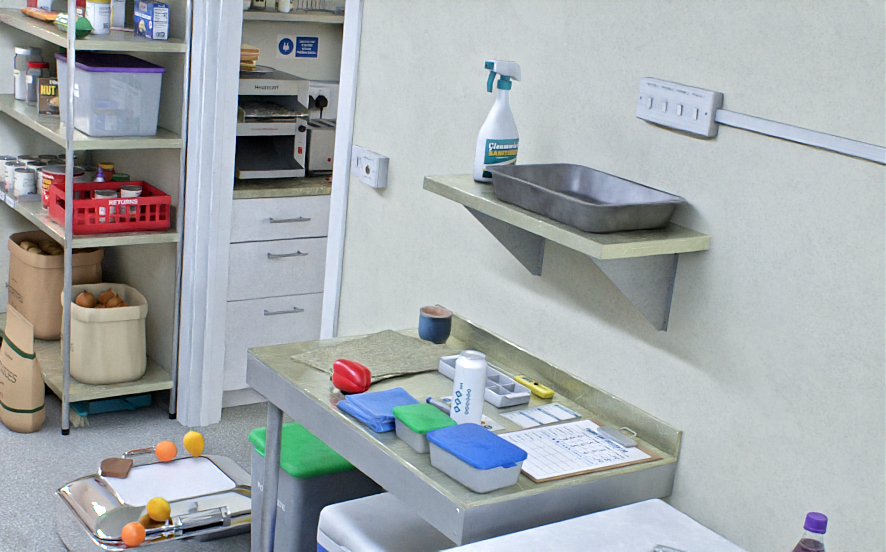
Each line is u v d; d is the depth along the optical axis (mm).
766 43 2349
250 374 3006
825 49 2242
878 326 2201
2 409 4540
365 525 3049
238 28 4372
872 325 2211
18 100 4903
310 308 4964
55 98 4664
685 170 2544
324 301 3770
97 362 4584
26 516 3944
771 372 2407
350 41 3523
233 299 4752
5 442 4444
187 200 4525
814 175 2285
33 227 5271
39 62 4794
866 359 2227
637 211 2449
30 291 4957
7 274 5266
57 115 4674
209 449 4559
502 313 3083
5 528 3858
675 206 2507
